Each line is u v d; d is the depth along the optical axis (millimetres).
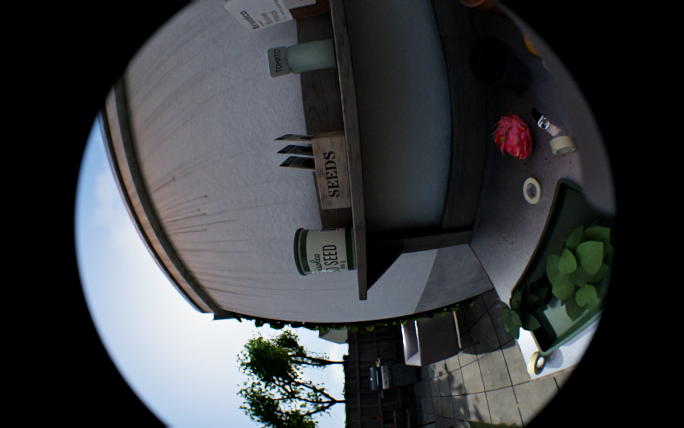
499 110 239
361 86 329
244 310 913
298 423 3093
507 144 205
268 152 418
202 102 291
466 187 431
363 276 364
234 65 247
